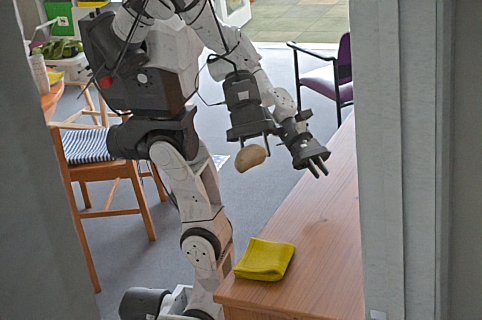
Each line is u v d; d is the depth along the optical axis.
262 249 1.780
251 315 1.668
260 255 1.760
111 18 1.790
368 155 1.141
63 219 0.286
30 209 0.262
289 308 1.594
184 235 2.256
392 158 1.111
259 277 1.702
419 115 1.069
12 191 0.252
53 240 0.276
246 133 1.676
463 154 1.169
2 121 0.245
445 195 1.135
